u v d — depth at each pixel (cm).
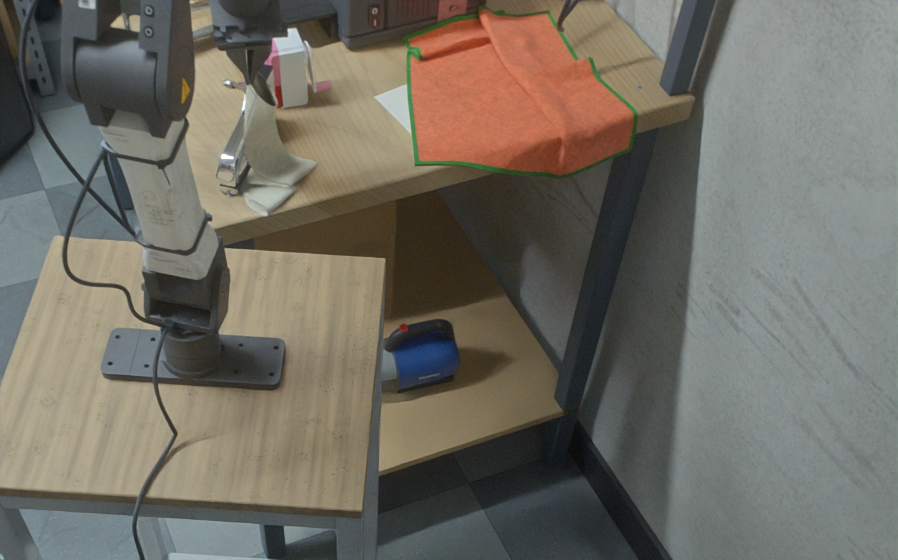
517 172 144.0
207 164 139.5
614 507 212.1
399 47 155.0
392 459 198.7
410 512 215.4
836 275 135.8
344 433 114.4
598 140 146.1
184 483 110.3
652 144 156.9
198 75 150.4
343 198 137.2
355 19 150.2
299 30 157.0
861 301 133.2
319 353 121.1
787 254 143.1
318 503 109.1
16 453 112.3
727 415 167.5
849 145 127.6
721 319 161.2
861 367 136.7
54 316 123.8
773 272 146.9
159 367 118.2
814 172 134.1
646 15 156.6
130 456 112.3
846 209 130.9
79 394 117.1
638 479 201.9
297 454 112.7
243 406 116.4
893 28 117.2
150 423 114.9
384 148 141.9
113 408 116.0
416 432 202.5
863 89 123.3
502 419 204.6
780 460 158.4
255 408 116.3
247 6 113.7
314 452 112.9
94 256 129.7
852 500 146.3
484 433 202.6
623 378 195.2
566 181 193.0
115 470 111.2
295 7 152.7
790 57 132.3
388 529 213.0
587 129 144.7
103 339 121.9
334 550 209.9
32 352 120.6
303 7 152.8
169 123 90.4
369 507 171.3
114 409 116.0
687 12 139.9
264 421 115.2
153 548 187.1
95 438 113.6
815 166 133.6
